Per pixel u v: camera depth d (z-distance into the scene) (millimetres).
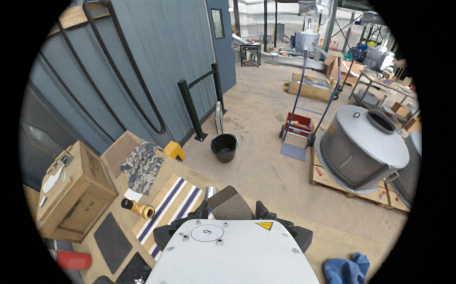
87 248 261
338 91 1976
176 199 399
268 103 2288
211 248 60
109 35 579
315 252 220
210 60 1776
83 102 604
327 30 3442
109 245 280
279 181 1240
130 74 869
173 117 1518
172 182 449
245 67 4206
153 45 938
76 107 562
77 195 269
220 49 2114
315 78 2382
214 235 75
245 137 1762
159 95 1229
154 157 543
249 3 9080
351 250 185
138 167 522
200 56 1542
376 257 137
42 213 163
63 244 221
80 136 596
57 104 442
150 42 898
